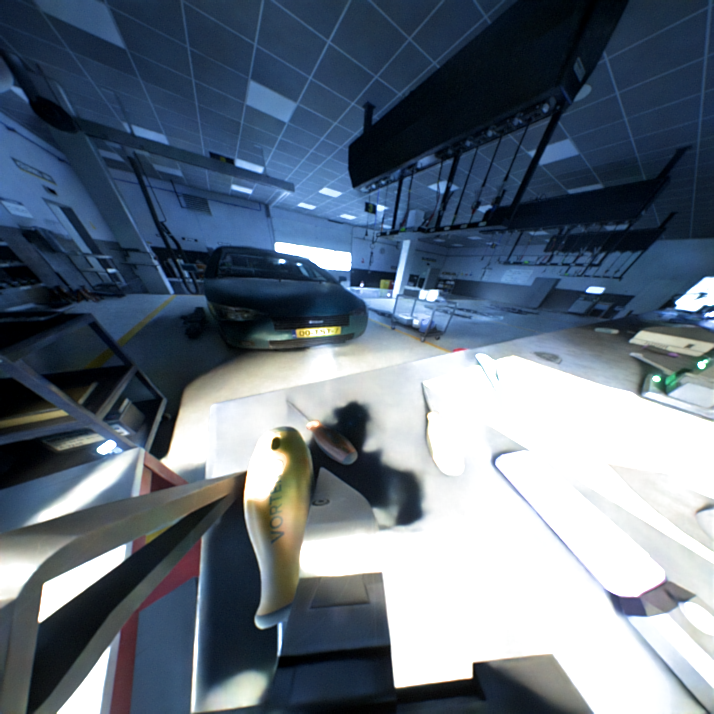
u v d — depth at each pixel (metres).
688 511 0.185
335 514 0.057
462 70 1.605
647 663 0.107
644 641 0.114
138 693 0.349
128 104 3.173
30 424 0.638
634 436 0.282
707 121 2.455
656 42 1.754
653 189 3.077
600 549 0.134
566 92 1.359
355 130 3.240
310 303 2.024
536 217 4.269
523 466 0.190
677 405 0.367
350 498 0.069
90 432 0.836
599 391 0.357
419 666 0.100
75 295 3.614
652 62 1.904
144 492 0.300
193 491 0.077
